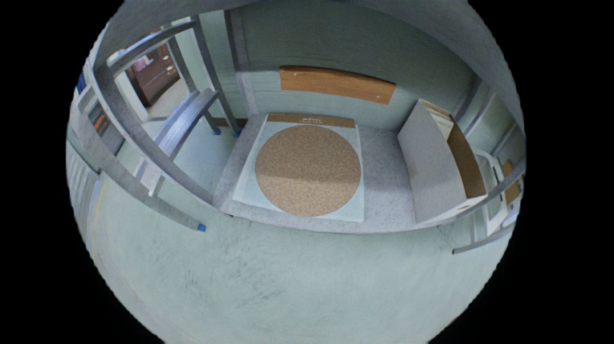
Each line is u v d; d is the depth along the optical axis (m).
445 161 0.231
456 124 0.294
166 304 0.148
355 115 0.517
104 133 0.392
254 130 0.519
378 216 0.333
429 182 0.286
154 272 0.229
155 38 0.117
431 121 0.291
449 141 0.339
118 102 0.076
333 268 0.334
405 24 0.197
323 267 0.338
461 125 0.364
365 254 0.350
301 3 0.229
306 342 0.155
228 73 0.437
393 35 0.242
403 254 0.324
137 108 0.698
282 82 0.437
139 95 0.800
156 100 1.009
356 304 0.244
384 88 0.379
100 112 0.301
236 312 0.224
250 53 0.372
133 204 0.389
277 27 0.297
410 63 0.290
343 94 0.437
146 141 0.148
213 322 0.172
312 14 0.255
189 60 0.378
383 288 0.263
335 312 0.235
